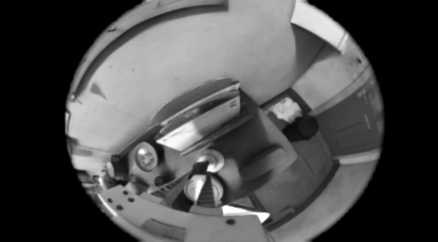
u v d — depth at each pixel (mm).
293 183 848
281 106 1203
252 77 430
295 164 941
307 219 300
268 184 875
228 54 234
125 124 217
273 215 672
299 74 818
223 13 90
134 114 220
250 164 239
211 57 218
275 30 175
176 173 261
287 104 1207
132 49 77
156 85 200
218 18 103
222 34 156
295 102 1250
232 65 289
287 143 294
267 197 808
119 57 68
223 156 284
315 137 1044
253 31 169
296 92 1140
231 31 154
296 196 761
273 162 237
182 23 87
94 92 64
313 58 557
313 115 1053
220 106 215
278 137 302
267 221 609
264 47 255
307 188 784
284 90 1111
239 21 124
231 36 171
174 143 227
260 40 215
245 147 293
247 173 229
